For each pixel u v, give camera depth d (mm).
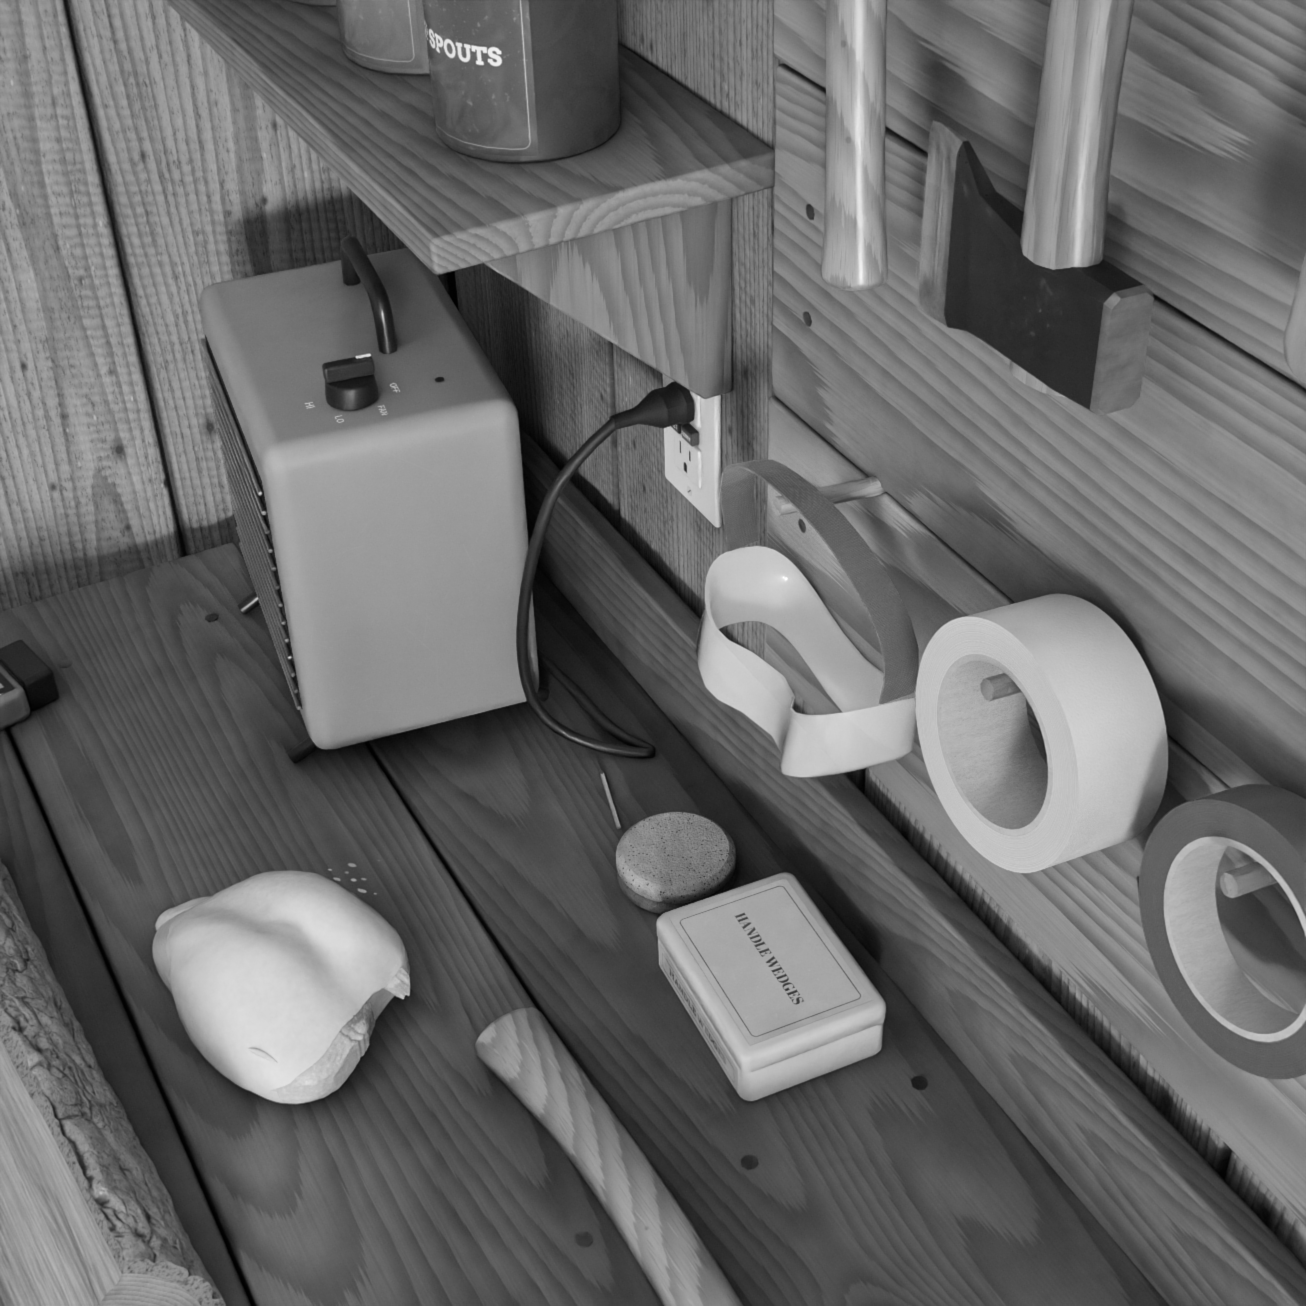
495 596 1260
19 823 1281
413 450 1174
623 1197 1008
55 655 1421
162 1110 1092
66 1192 965
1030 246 726
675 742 1327
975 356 885
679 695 1311
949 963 1075
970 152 761
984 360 880
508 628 1279
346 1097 1095
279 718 1358
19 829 1276
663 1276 972
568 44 986
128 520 1536
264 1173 1056
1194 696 818
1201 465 767
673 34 1093
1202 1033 791
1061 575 879
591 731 1338
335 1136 1074
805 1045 1072
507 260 1038
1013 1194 1033
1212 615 790
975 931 1059
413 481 1187
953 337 896
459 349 1234
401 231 988
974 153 762
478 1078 1103
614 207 992
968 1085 1090
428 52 1023
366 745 1336
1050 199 708
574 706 1360
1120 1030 958
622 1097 1090
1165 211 739
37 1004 1059
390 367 1219
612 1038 1124
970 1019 1074
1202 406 755
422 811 1279
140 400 1485
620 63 1124
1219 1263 920
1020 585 912
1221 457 755
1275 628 758
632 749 1311
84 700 1379
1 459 1456
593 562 1379
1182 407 766
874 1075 1097
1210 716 813
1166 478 789
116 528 1535
